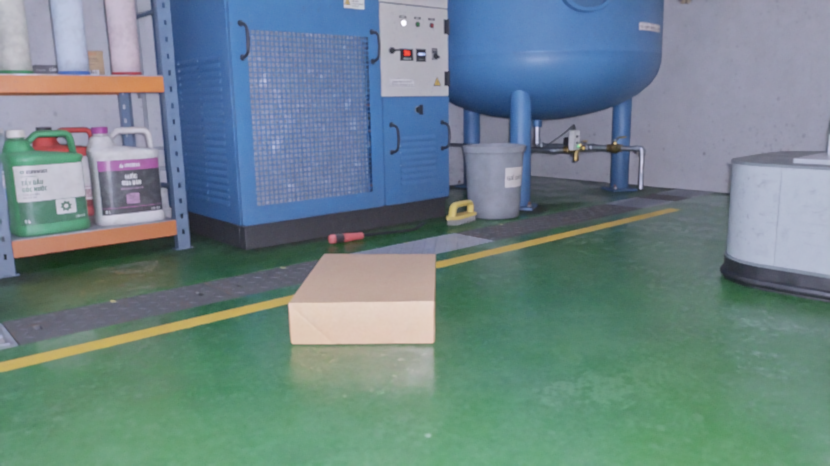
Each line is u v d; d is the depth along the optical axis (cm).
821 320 135.8
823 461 83.7
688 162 329.8
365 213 241.4
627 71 270.6
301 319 126.7
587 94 274.0
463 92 287.4
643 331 131.5
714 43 312.2
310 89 223.8
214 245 220.5
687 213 263.4
